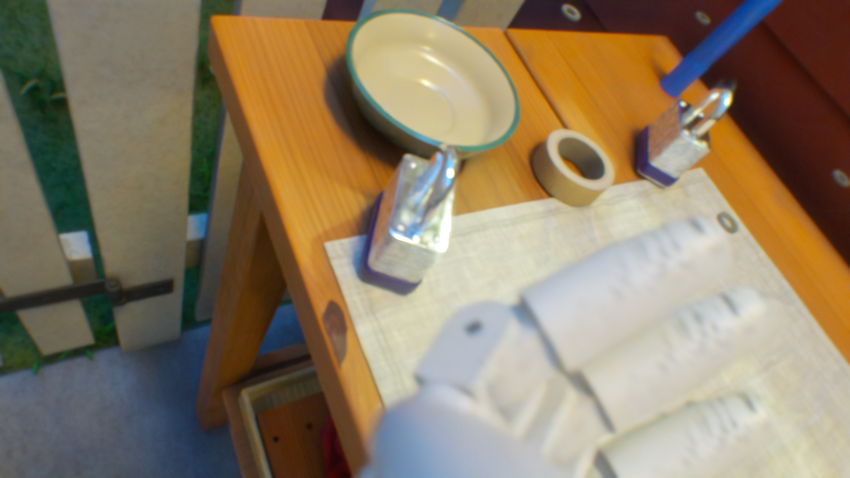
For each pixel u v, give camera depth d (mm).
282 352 697
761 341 84
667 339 83
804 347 288
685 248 71
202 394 717
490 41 326
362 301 196
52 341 703
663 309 73
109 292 613
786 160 401
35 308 611
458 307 212
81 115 393
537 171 272
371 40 250
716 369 84
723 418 89
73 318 670
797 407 261
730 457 89
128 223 538
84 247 599
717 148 370
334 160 228
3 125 373
